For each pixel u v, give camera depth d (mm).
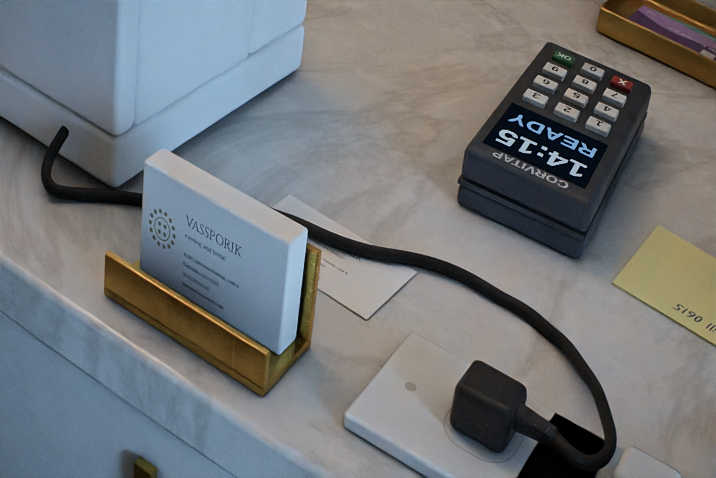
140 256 590
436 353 576
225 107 716
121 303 575
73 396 607
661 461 506
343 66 808
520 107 728
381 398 544
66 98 640
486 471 518
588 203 657
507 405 518
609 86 775
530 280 650
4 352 629
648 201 738
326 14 867
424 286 630
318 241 644
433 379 561
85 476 624
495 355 595
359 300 610
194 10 654
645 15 959
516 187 673
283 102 756
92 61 619
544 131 709
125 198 638
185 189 558
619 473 496
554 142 701
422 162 728
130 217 634
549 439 517
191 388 542
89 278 588
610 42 918
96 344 567
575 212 661
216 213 553
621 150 717
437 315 613
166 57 645
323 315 597
